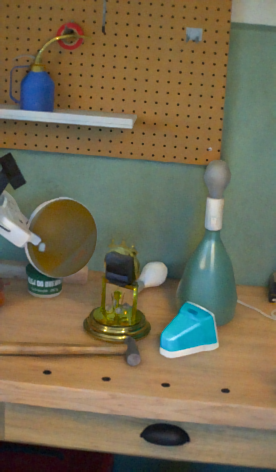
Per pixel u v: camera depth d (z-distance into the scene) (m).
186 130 2.450
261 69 2.402
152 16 2.366
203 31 2.364
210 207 2.303
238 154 2.479
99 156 2.521
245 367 2.182
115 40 2.395
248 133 2.458
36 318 2.347
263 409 2.029
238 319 2.399
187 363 2.187
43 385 2.068
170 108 2.436
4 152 2.545
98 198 2.558
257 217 2.527
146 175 2.523
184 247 2.576
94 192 2.554
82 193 2.558
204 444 2.136
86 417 2.145
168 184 2.525
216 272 2.321
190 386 2.096
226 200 2.522
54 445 2.195
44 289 2.437
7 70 2.449
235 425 2.048
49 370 2.126
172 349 2.198
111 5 2.368
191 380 2.120
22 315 2.357
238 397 2.063
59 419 2.155
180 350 2.207
